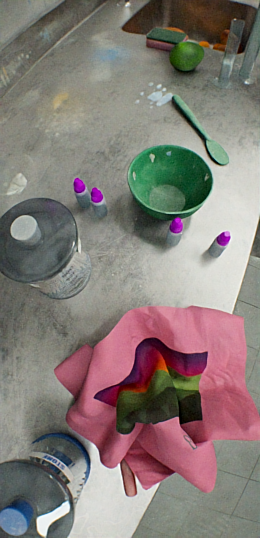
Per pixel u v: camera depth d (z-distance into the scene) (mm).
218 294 389
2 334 390
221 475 1003
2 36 488
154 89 542
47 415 348
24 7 492
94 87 556
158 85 545
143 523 949
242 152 471
